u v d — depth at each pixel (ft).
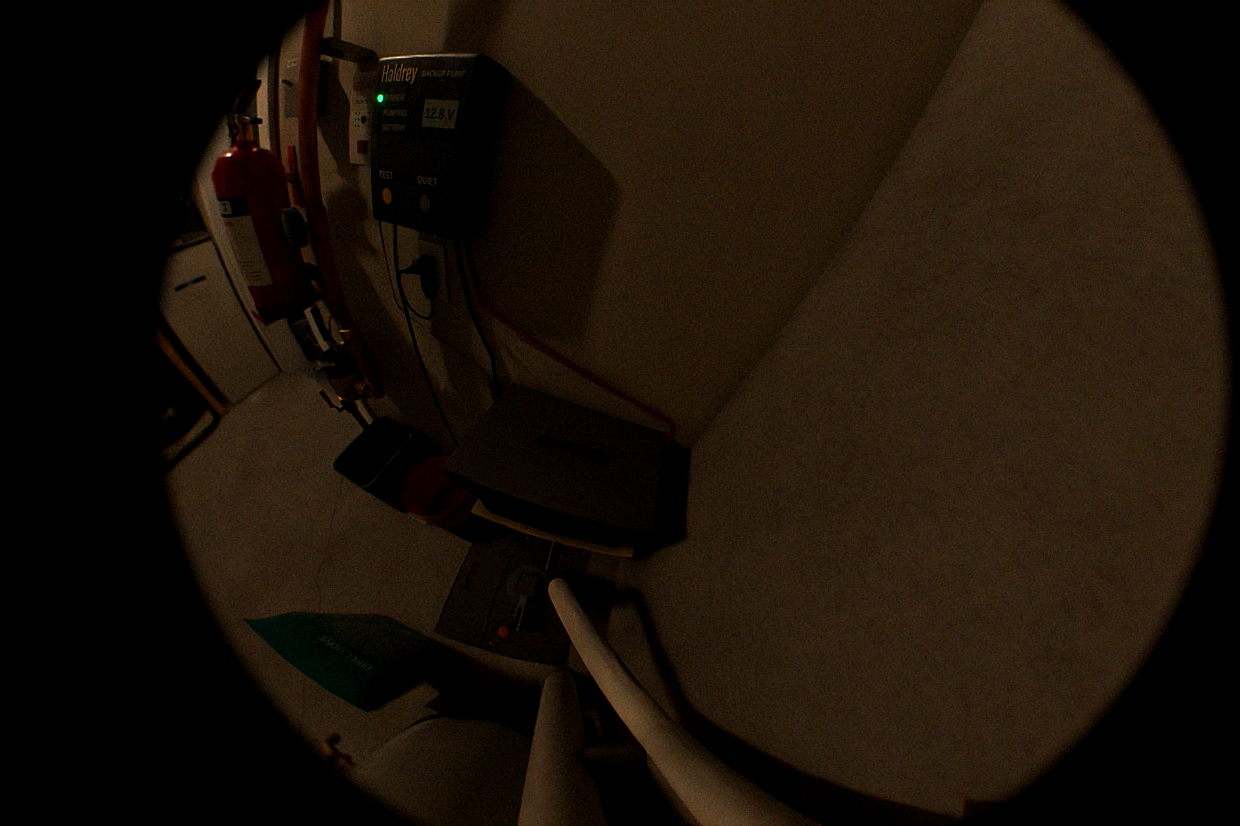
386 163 0.419
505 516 1.317
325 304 0.910
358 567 1.077
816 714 0.247
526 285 1.032
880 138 0.589
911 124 0.518
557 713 0.724
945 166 0.417
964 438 0.322
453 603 1.509
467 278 0.978
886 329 0.591
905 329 0.529
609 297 1.090
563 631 1.878
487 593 1.803
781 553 0.644
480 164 0.607
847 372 0.695
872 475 0.494
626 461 1.366
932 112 0.429
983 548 0.214
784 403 0.961
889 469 0.458
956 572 0.233
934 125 0.432
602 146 0.677
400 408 1.735
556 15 0.299
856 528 0.469
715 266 0.997
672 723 0.405
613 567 2.771
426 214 0.604
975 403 0.320
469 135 0.477
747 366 1.339
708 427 1.669
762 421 1.067
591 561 2.713
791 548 0.620
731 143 0.679
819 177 0.733
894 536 0.376
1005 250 0.281
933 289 0.462
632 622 1.496
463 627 1.379
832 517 0.547
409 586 1.339
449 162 0.501
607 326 1.189
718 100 0.574
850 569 0.426
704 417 1.613
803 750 0.192
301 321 1.571
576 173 0.736
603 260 0.977
